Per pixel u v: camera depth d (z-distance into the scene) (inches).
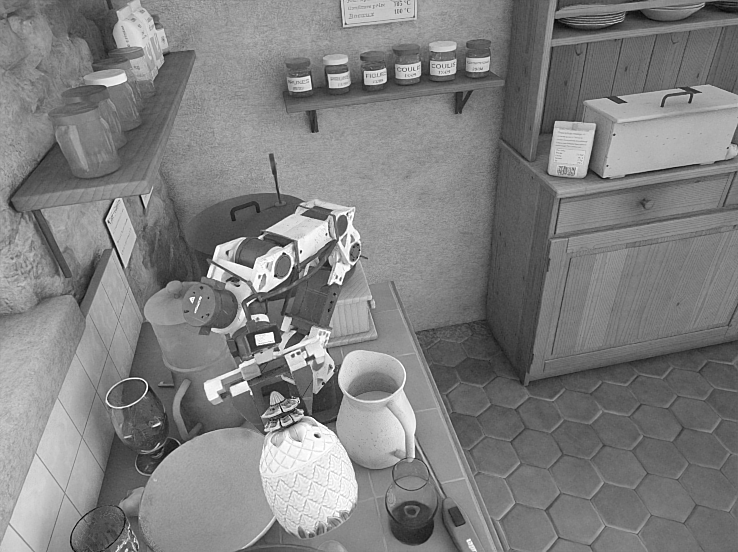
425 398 38.45
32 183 31.77
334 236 32.64
